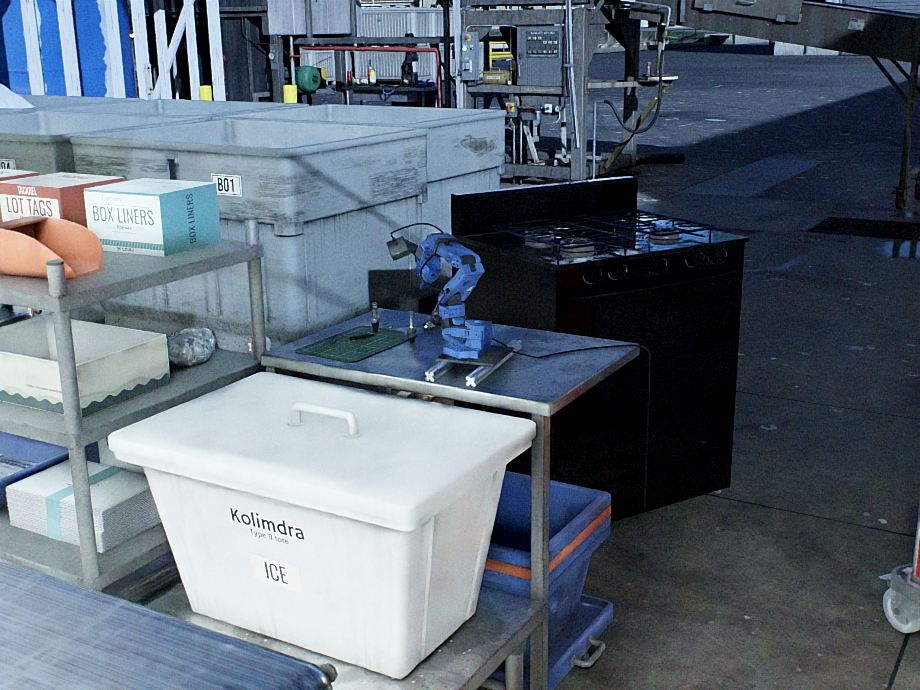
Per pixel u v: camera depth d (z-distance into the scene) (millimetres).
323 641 2113
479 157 6348
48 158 5311
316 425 2201
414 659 2066
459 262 2366
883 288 6785
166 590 2781
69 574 2299
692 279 3462
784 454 4209
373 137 5091
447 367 2418
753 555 3417
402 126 5560
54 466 2612
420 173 5478
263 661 301
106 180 2656
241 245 2579
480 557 2213
